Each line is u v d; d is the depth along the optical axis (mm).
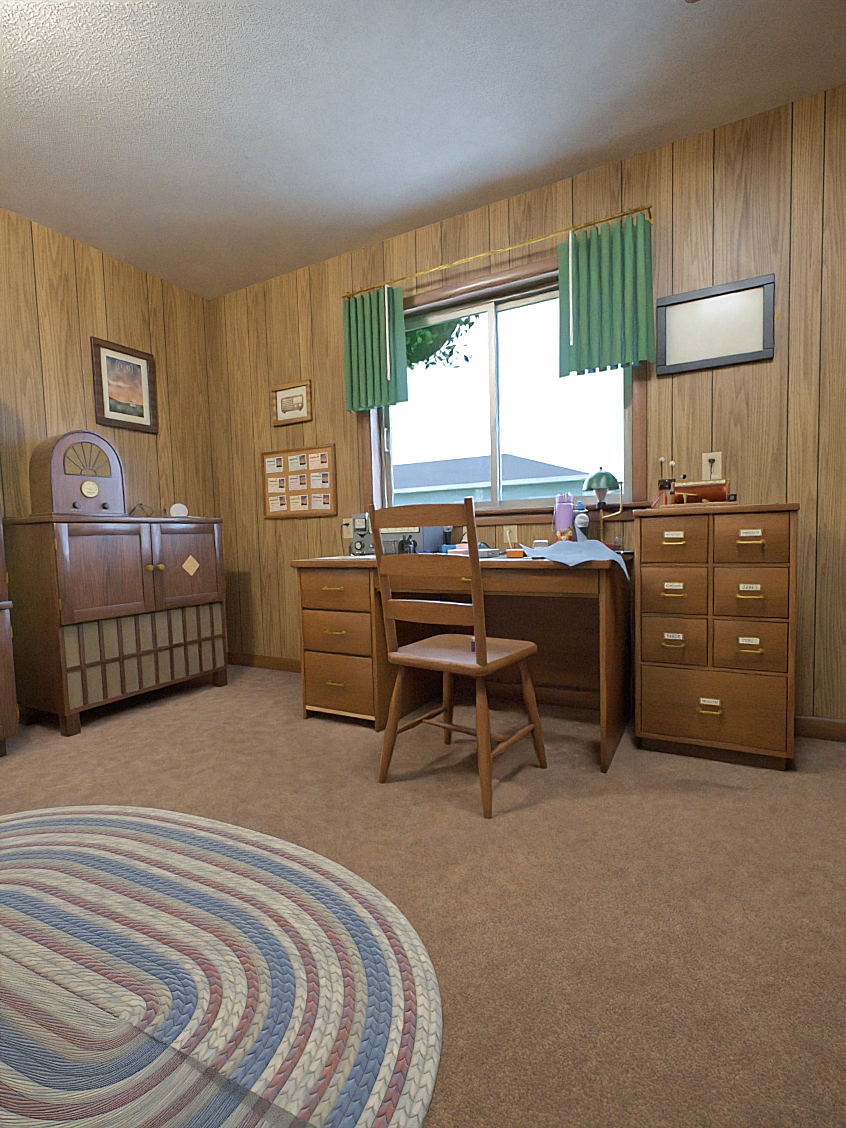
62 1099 821
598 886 1287
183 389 3383
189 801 1765
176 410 3340
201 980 1036
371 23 1668
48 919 1219
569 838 1489
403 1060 867
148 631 2720
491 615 2703
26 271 2608
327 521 3216
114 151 2180
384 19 1656
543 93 1954
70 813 1692
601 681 1861
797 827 1509
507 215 2569
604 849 1433
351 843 1496
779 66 1868
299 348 3222
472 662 1651
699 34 1737
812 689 2128
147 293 3165
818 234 2017
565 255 2372
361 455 3066
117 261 3005
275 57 1776
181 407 3372
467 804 1691
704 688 1926
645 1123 772
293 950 1104
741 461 2187
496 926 1165
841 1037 891
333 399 3131
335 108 1994
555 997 984
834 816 1559
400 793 1778
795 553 1768
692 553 1913
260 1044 900
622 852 1418
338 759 2059
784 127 2042
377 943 1115
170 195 2468
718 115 2083
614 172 2334
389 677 2400
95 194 2445
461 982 1024
